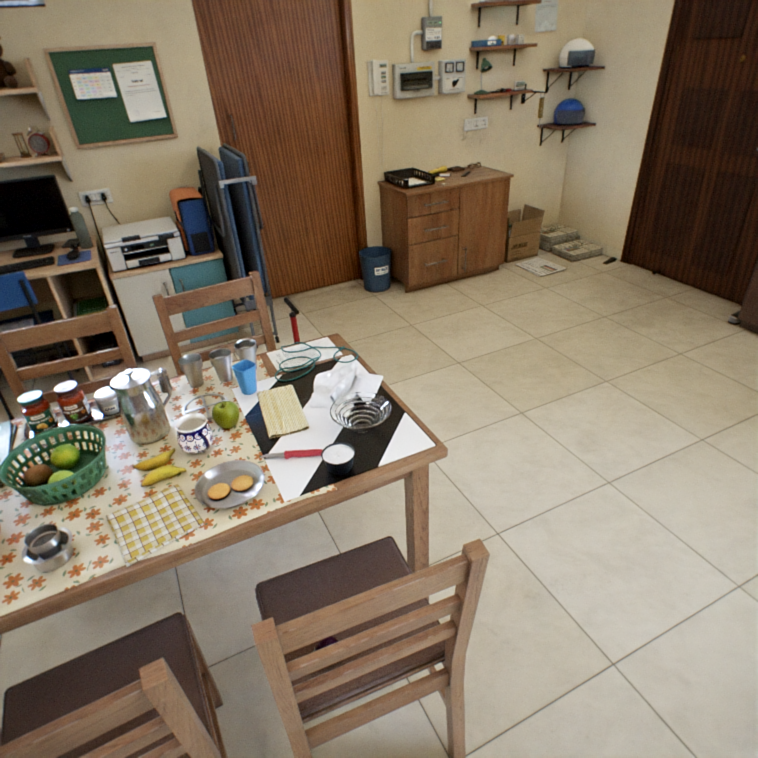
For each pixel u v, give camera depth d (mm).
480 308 3862
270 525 1337
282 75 3461
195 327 2156
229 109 3421
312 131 3712
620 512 2182
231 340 3645
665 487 2285
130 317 3226
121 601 1951
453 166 4247
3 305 2697
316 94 3608
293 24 3351
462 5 3679
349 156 3912
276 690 960
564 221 4942
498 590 1907
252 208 3099
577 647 1717
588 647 1715
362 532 2165
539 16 3961
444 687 1298
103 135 3118
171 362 3431
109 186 3267
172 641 1330
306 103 3607
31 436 1573
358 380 1688
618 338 3388
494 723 1542
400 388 3037
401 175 4060
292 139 3679
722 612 1792
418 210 3790
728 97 3374
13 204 2919
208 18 3144
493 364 3203
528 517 2185
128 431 1501
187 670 1267
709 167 3605
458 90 3897
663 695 1581
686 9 3447
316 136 3740
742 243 3551
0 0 4442
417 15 3581
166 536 1212
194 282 3295
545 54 4133
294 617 1368
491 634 1770
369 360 3320
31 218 2984
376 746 1508
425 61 3751
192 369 1699
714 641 1710
